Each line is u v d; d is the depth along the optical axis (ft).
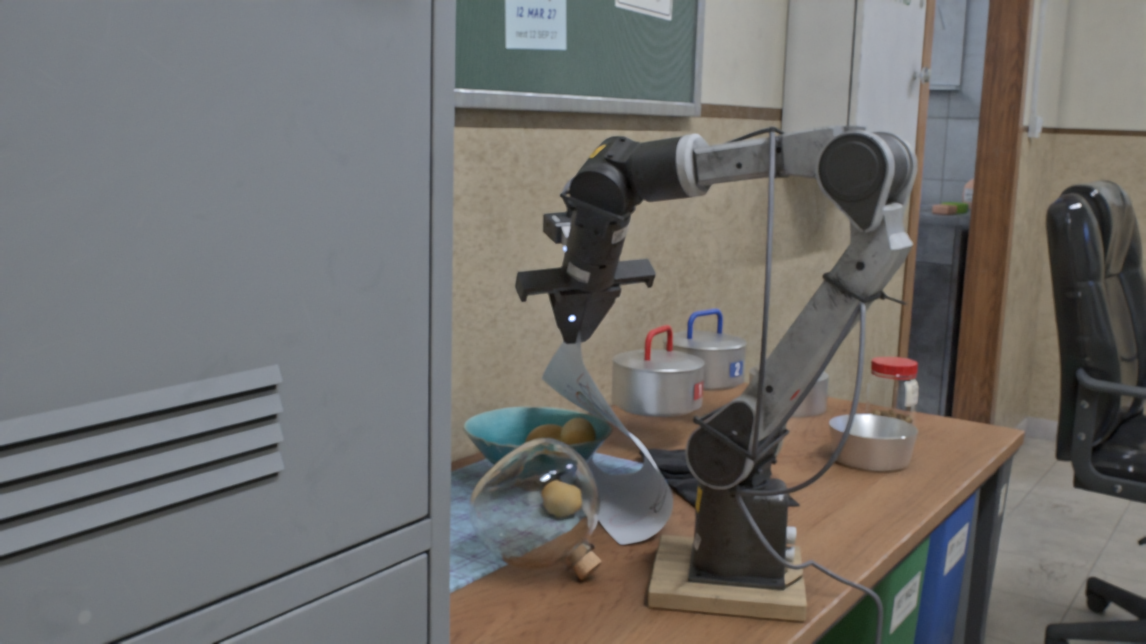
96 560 1.651
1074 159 13.612
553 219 3.887
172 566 1.767
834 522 4.051
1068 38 13.468
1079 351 7.575
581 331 3.936
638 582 3.474
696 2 5.766
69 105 1.526
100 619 1.668
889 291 9.099
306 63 1.865
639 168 3.334
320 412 1.994
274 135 1.829
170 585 1.768
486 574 3.498
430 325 2.219
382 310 2.093
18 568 1.548
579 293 3.758
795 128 6.893
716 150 3.218
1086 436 7.578
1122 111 13.226
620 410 5.557
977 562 5.465
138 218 1.638
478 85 4.424
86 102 1.546
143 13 1.601
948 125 14.451
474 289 4.649
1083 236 7.523
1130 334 8.366
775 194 7.011
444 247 2.217
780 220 7.124
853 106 6.662
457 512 4.014
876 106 6.910
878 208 2.917
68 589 1.617
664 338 5.369
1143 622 8.091
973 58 14.154
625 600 3.339
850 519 4.086
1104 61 13.268
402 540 2.222
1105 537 10.769
